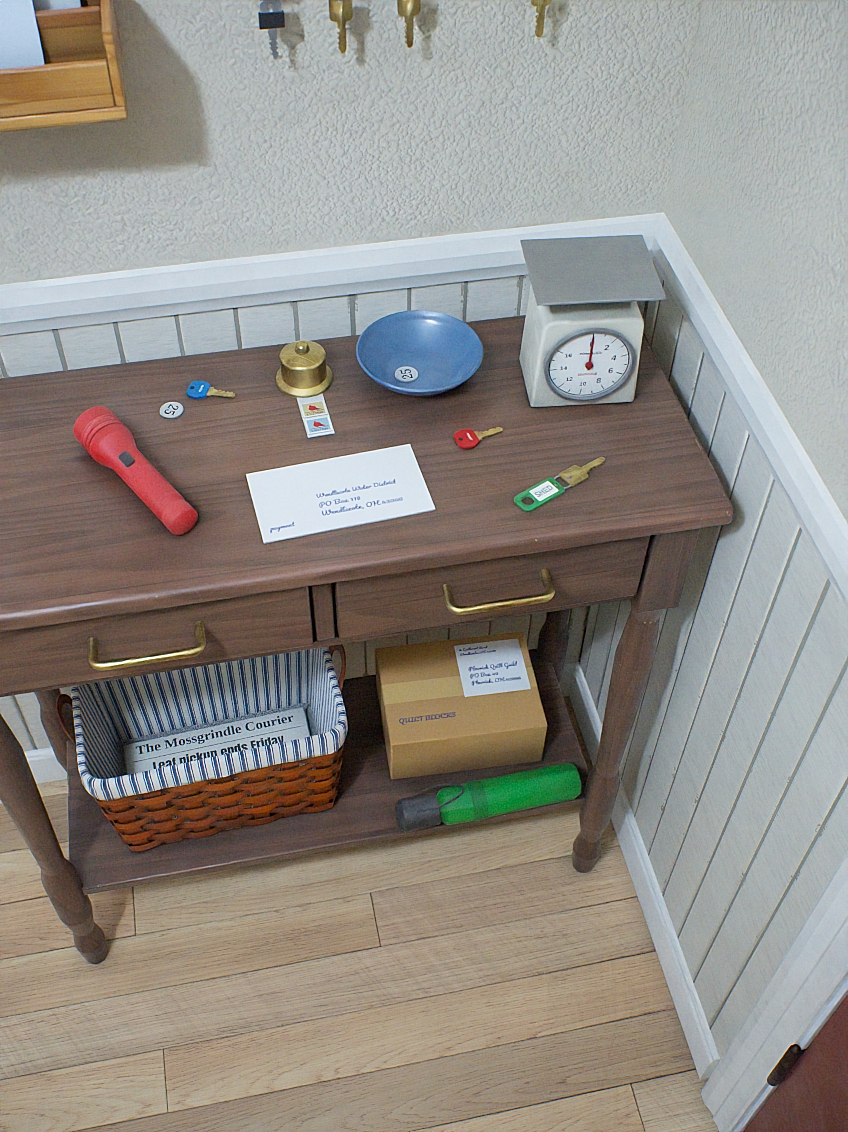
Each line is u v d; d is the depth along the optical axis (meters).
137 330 1.278
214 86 1.094
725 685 1.330
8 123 0.951
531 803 1.583
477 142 1.193
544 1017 1.632
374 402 1.244
